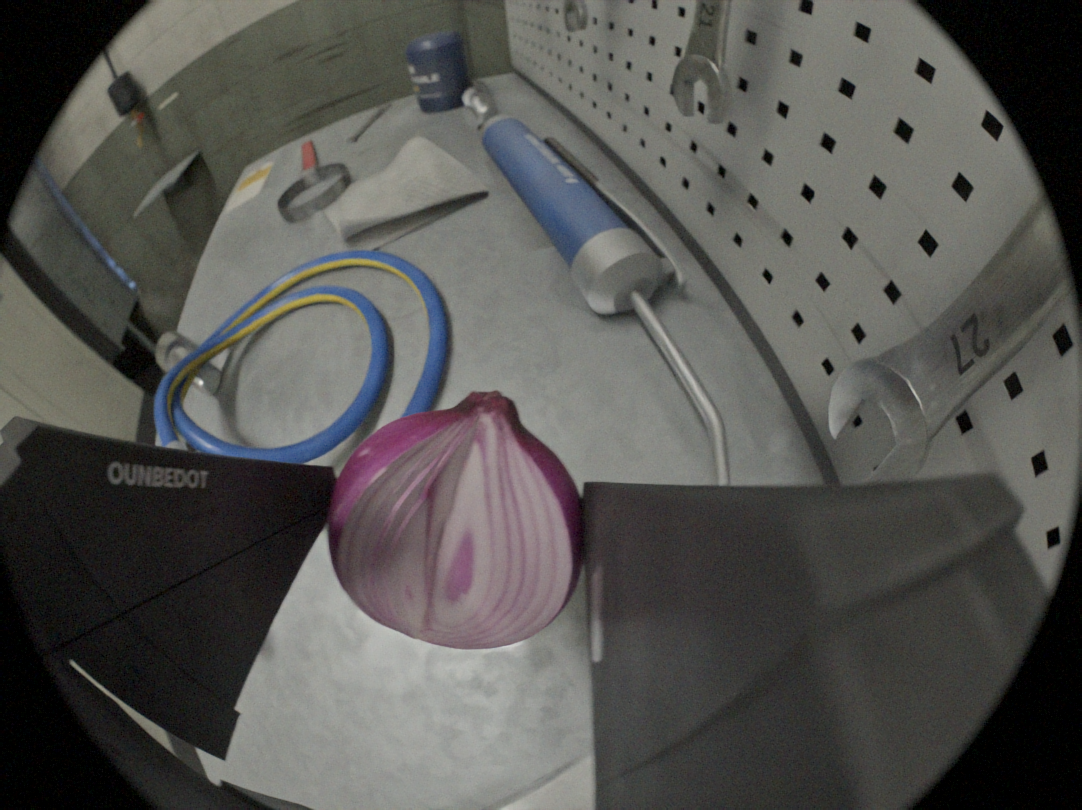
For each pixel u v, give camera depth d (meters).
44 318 0.474
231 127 0.801
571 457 0.249
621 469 0.244
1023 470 0.057
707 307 0.294
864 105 0.091
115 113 0.406
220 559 0.053
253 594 0.061
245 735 0.158
